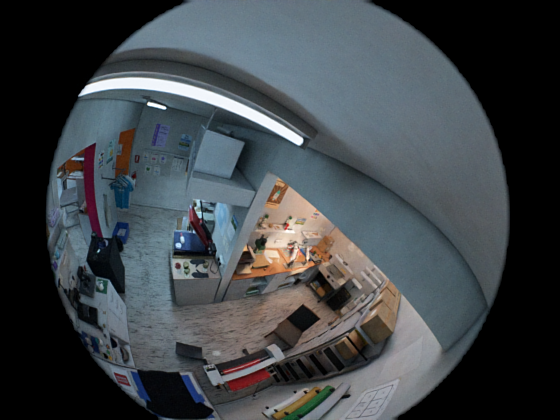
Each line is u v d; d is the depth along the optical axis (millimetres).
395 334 788
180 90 191
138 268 1853
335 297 3454
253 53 109
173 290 2044
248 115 317
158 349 980
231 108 286
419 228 419
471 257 128
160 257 2408
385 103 102
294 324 2221
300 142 441
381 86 79
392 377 260
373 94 101
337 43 52
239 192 1330
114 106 639
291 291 3524
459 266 218
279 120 376
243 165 1748
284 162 1144
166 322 1469
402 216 489
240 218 1627
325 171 840
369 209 620
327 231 4214
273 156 1272
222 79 213
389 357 514
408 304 1121
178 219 2735
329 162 821
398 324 923
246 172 1652
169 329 1402
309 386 822
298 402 443
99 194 1078
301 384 966
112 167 1387
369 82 86
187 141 3012
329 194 808
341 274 3534
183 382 491
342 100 159
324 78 125
